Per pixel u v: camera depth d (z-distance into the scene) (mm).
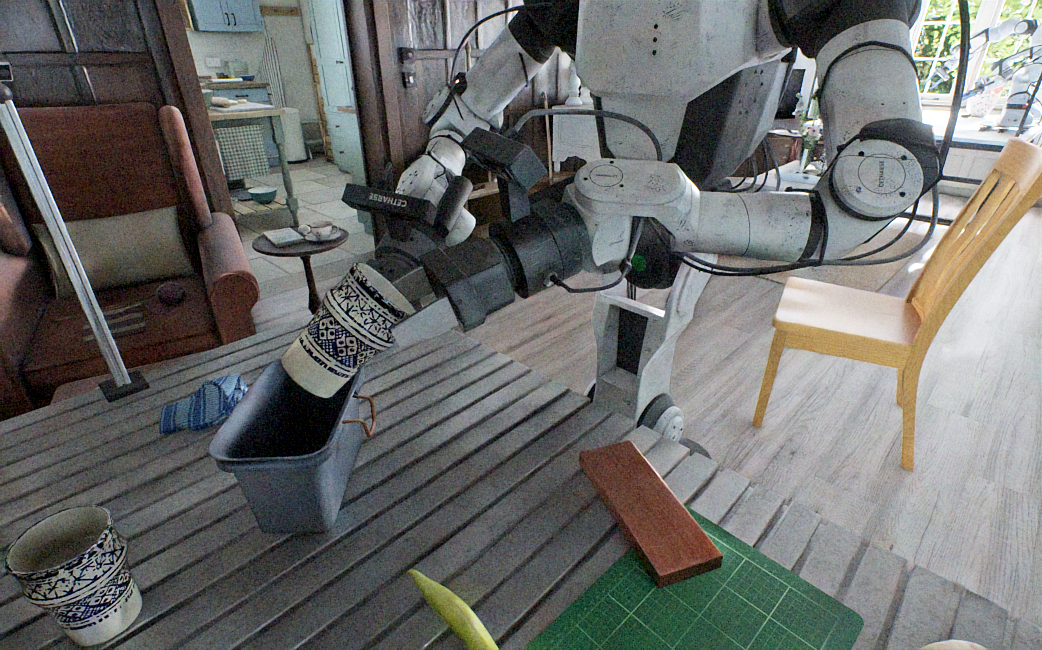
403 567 601
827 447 1948
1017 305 3010
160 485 711
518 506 679
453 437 803
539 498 691
